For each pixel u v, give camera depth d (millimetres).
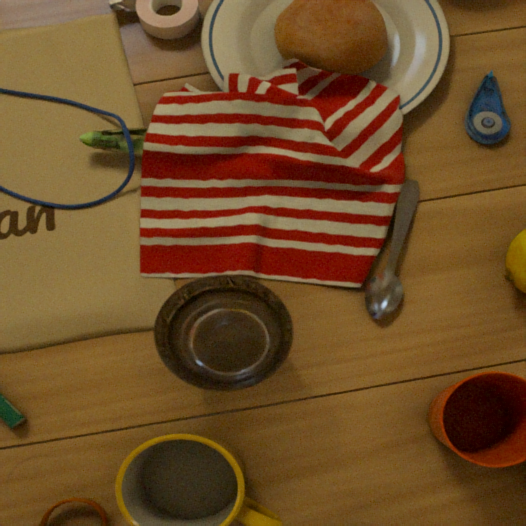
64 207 687
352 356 666
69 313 664
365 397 660
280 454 651
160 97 711
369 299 670
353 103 696
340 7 666
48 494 644
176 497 638
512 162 700
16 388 660
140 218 682
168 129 678
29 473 647
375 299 673
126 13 728
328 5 666
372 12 674
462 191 695
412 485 646
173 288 676
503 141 704
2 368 664
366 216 677
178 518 626
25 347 665
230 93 668
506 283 679
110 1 712
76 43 718
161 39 722
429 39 706
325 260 679
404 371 664
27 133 704
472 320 672
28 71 715
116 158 699
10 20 726
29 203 691
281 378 663
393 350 667
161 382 662
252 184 689
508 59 719
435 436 644
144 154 675
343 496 644
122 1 707
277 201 690
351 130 683
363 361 666
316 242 682
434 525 639
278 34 690
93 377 663
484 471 648
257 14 720
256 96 663
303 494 644
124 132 671
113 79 712
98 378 662
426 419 656
